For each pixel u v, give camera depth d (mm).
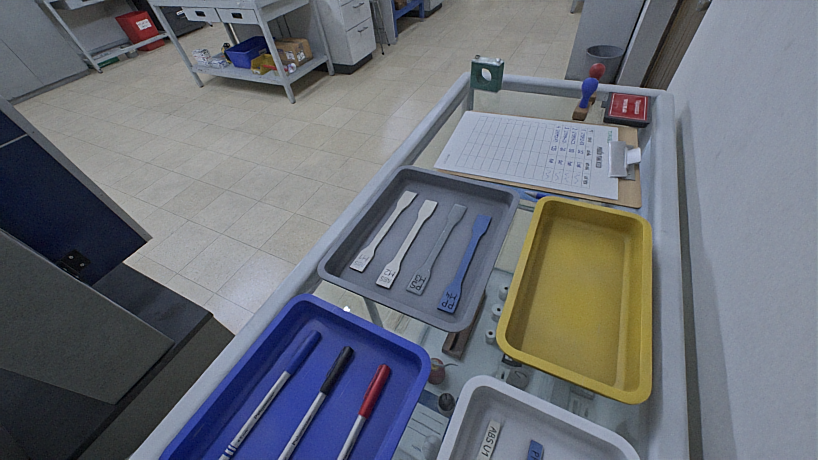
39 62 3566
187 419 329
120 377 886
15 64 3421
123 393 905
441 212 495
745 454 260
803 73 336
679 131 664
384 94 2843
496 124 648
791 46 372
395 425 285
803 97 324
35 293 682
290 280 433
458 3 4563
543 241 440
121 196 2178
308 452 300
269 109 2857
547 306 375
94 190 888
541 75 2804
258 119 2747
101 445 887
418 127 665
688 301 420
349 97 2868
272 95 3051
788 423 232
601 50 2404
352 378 341
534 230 414
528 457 279
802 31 360
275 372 353
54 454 825
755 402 266
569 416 278
